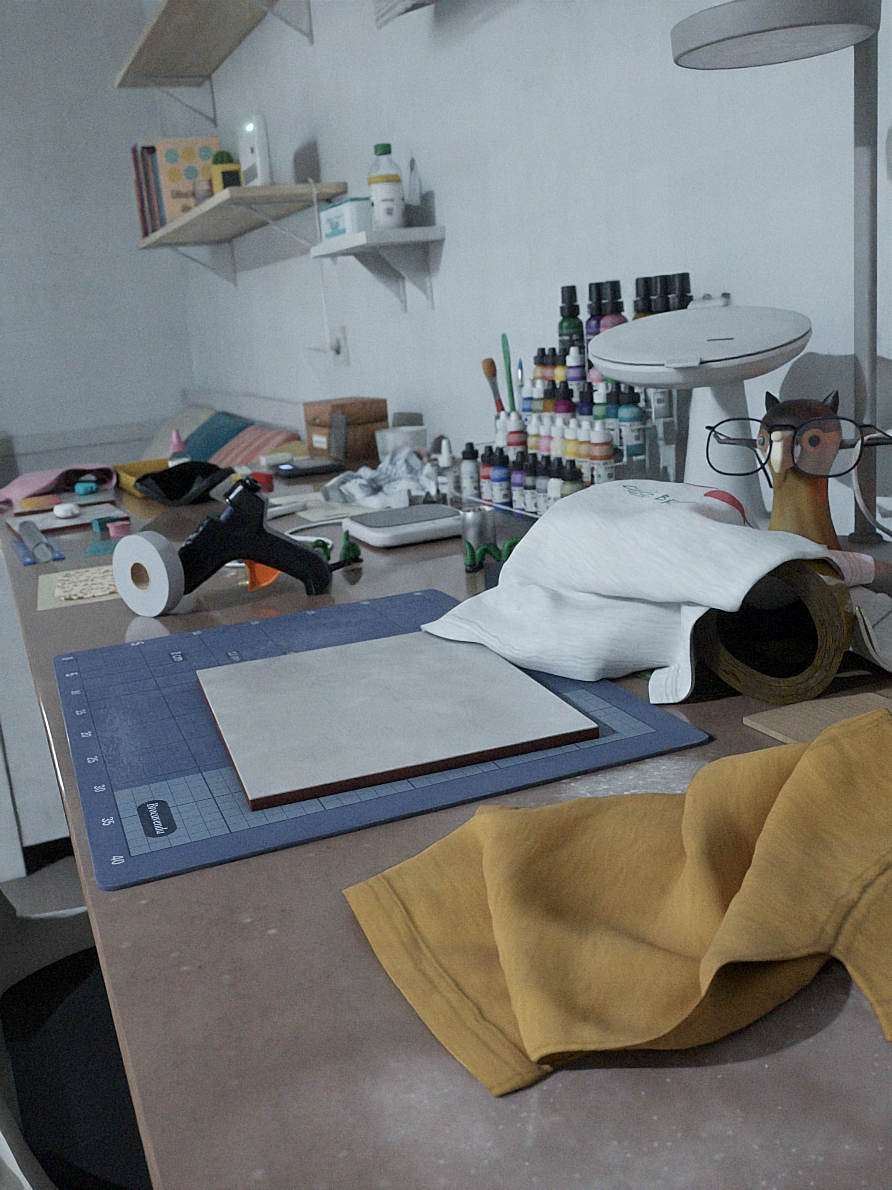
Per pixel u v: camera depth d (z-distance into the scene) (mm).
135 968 462
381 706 712
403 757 627
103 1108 799
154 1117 373
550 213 1544
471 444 1407
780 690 680
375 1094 374
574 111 1444
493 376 1532
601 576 736
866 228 901
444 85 1779
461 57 1709
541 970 411
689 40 804
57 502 1767
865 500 953
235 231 2961
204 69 3033
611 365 920
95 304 3905
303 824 573
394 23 1916
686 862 470
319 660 820
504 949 425
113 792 635
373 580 1102
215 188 2527
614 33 1334
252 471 2018
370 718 692
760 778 518
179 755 682
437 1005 414
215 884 526
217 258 3431
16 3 3644
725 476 1090
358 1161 345
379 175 1825
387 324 2193
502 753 632
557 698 697
